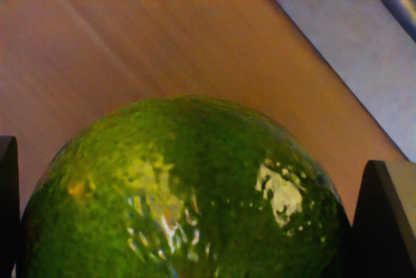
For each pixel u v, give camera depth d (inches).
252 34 5.90
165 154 4.19
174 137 4.28
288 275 4.06
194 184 4.07
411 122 6.04
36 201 4.52
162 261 3.92
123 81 5.94
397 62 5.93
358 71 5.94
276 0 5.81
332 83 5.99
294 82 5.98
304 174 4.40
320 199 4.38
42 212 4.38
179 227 3.97
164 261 3.92
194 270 3.91
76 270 4.08
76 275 4.07
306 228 4.20
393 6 5.79
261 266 4.01
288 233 4.12
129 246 3.98
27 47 5.87
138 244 3.97
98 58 5.90
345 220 4.60
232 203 4.05
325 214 4.36
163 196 4.04
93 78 5.93
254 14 5.86
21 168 6.06
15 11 5.81
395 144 6.11
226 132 4.34
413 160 6.10
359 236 4.83
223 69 5.95
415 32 5.83
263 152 4.33
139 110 4.59
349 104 6.03
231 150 4.24
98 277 4.01
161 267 3.92
